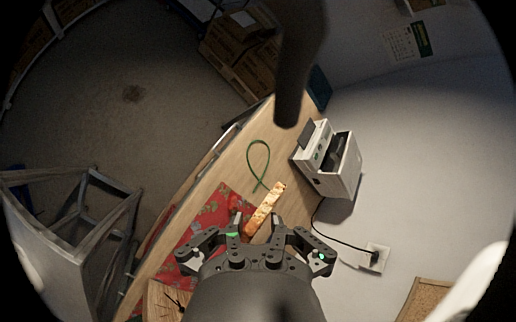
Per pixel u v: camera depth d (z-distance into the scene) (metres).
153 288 0.170
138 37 0.707
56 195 0.305
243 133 0.365
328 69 1.169
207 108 1.130
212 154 0.967
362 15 0.581
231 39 0.836
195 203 0.287
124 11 0.529
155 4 0.712
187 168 1.025
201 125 1.100
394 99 0.620
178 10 0.766
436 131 0.318
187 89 1.026
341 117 0.920
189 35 0.992
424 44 0.395
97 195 0.576
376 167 0.499
